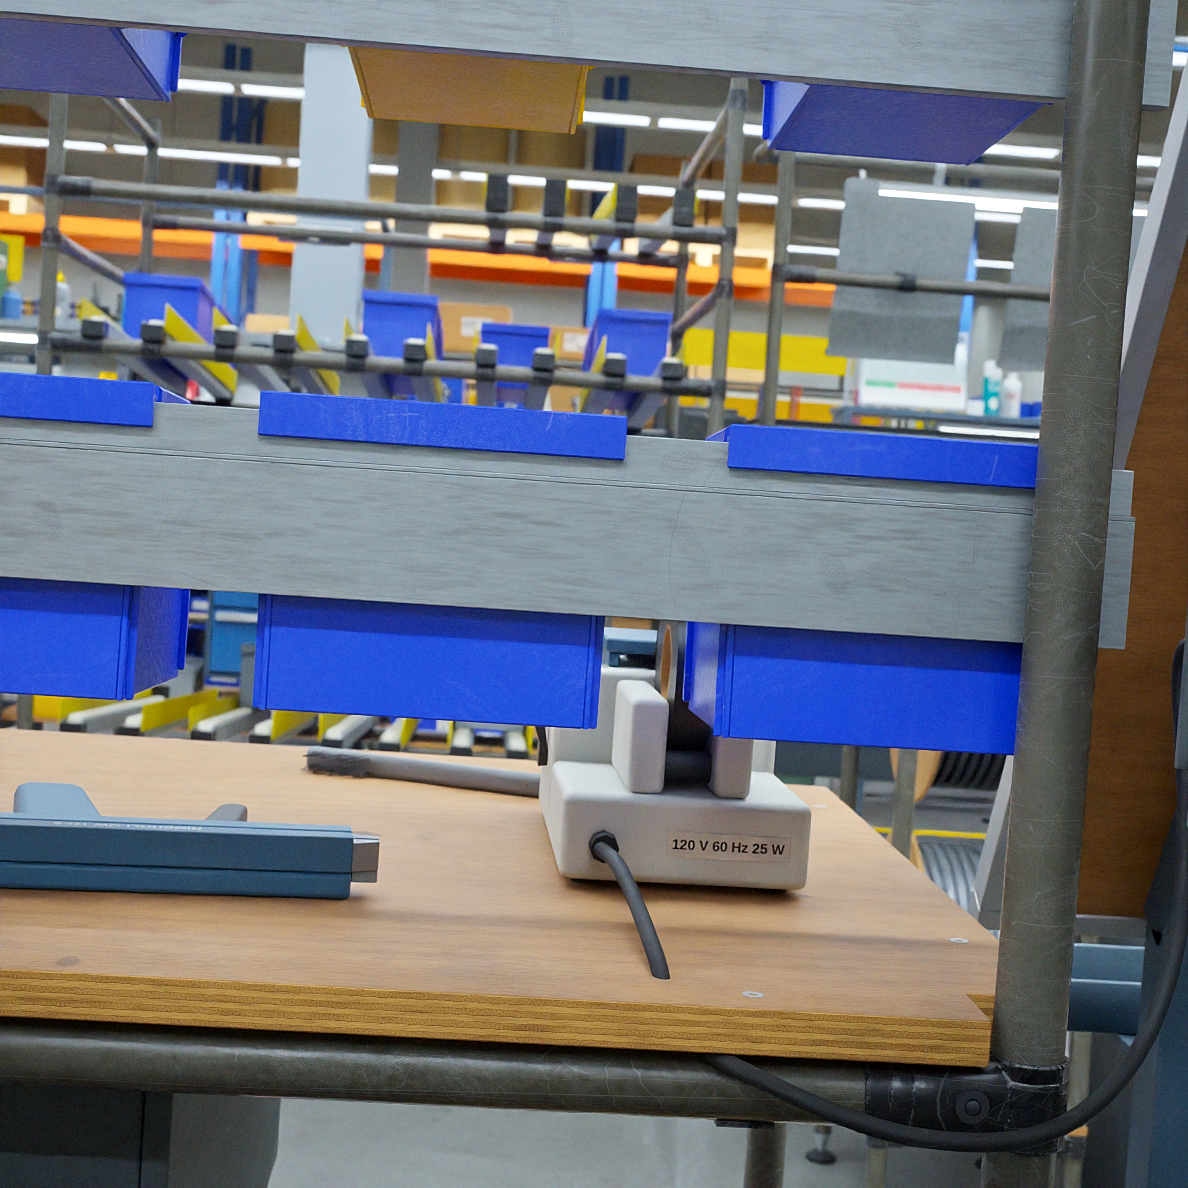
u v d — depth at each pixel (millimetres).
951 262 3406
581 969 738
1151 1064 1165
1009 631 730
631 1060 706
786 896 906
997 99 733
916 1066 712
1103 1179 2889
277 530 713
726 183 3202
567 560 720
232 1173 1033
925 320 3437
